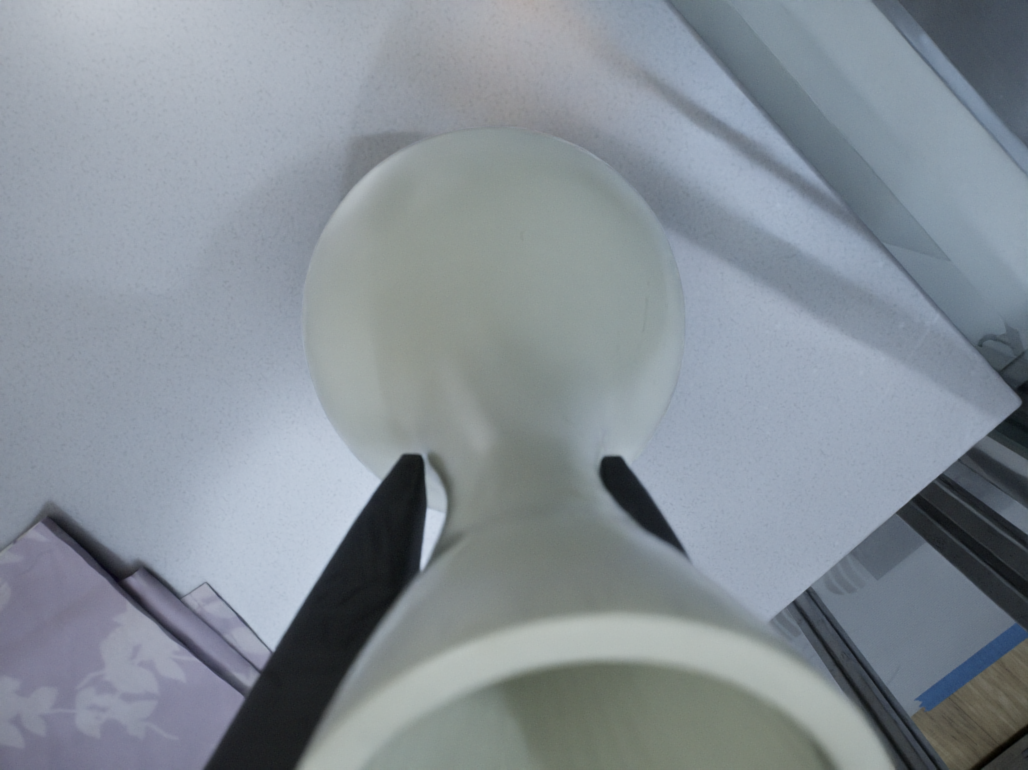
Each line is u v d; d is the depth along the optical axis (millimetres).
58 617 356
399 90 304
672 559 81
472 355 171
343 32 297
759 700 86
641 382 205
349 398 213
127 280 319
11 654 358
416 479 169
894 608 1604
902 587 1591
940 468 364
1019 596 525
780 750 85
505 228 200
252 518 352
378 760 89
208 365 331
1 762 370
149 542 352
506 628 64
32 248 313
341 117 306
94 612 354
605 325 192
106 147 304
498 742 109
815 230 329
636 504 163
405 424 185
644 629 64
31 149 303
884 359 347
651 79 308
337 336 215
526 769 107
